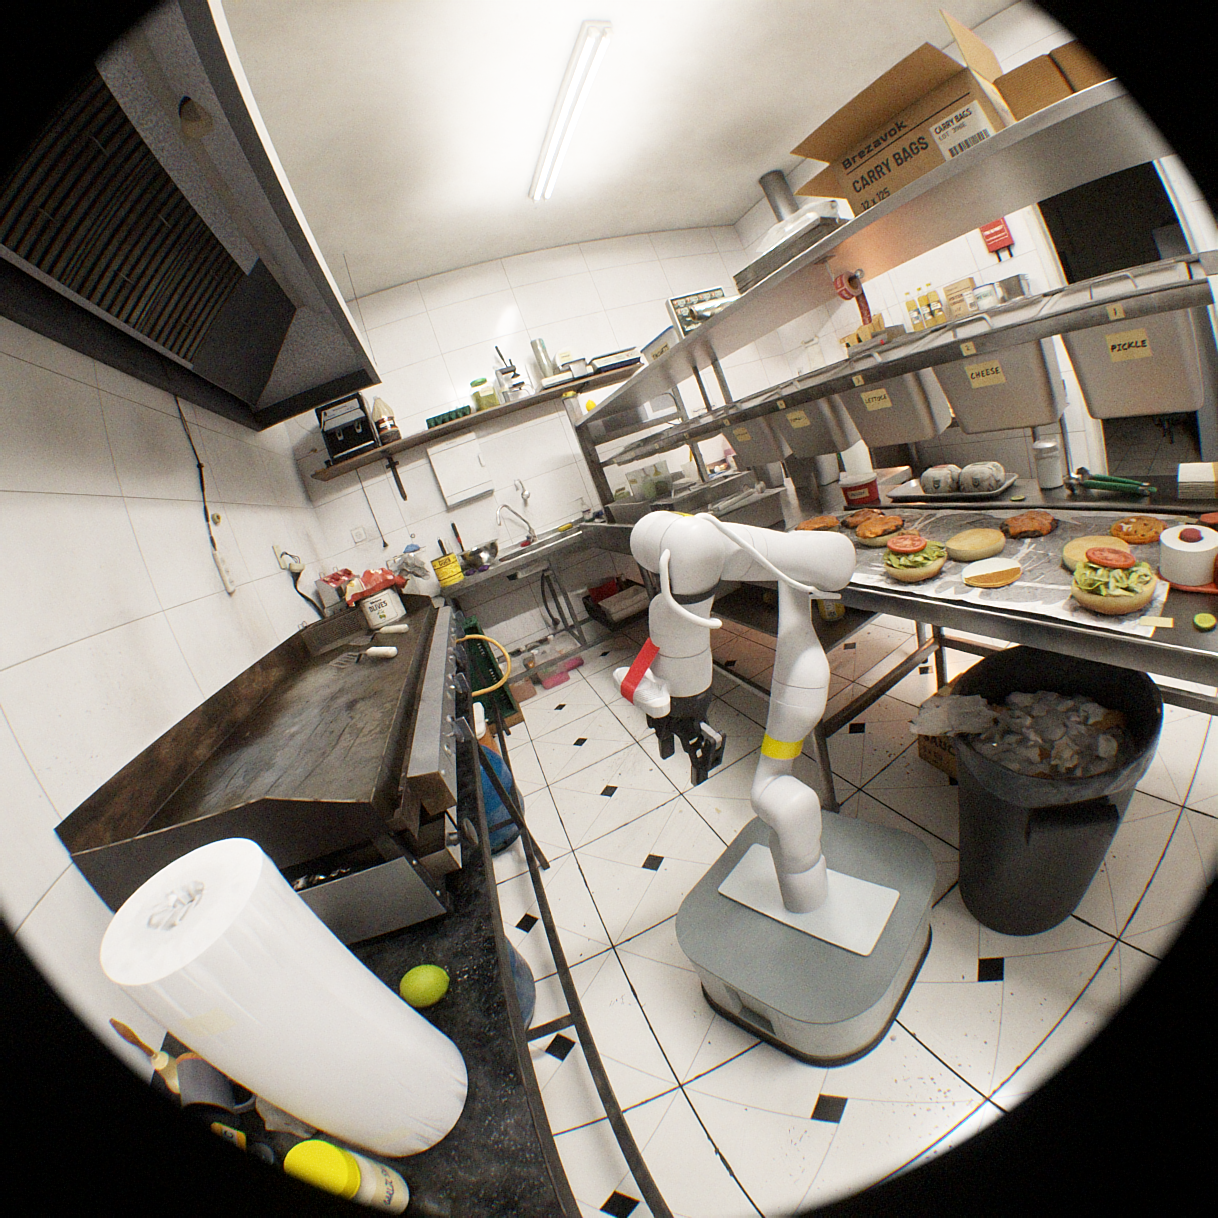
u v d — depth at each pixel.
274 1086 0.172
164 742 0.772
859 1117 0.366
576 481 3.301
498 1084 0.311
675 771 1.682
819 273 0.868
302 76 0.943
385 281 2.683
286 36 0.741
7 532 0.479
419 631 1.535
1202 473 0.410
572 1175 0.390
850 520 1.093
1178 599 0.305
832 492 1.543
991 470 0.889
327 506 2.799
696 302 1.341
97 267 0.719
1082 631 0.381
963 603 0.567
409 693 1.019
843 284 0.738
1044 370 0.534
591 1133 0.493
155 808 0.645
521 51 1.221
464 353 3.000
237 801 0.633
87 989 0.230
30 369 0.571
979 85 0.359
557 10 1.044
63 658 0.565
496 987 0.456
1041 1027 0.327
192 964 0.178
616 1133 0.398
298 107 1.074
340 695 1.092
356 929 0.542
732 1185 0.307
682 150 2.247
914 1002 0.557
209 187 0.959
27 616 0.495
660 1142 0.446
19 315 0.494
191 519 1.269
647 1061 0.651
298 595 2.022
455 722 0.895
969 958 0.580
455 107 1.433
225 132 0.688
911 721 1.391
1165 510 0.451
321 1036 0.223
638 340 3.373
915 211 0.574
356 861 0.661
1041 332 0.478
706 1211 0.255
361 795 0.571
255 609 1.538
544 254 3.107
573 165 2.154
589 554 3.365
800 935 0.642
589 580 3.378
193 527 1.269
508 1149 0.225
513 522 3.186
